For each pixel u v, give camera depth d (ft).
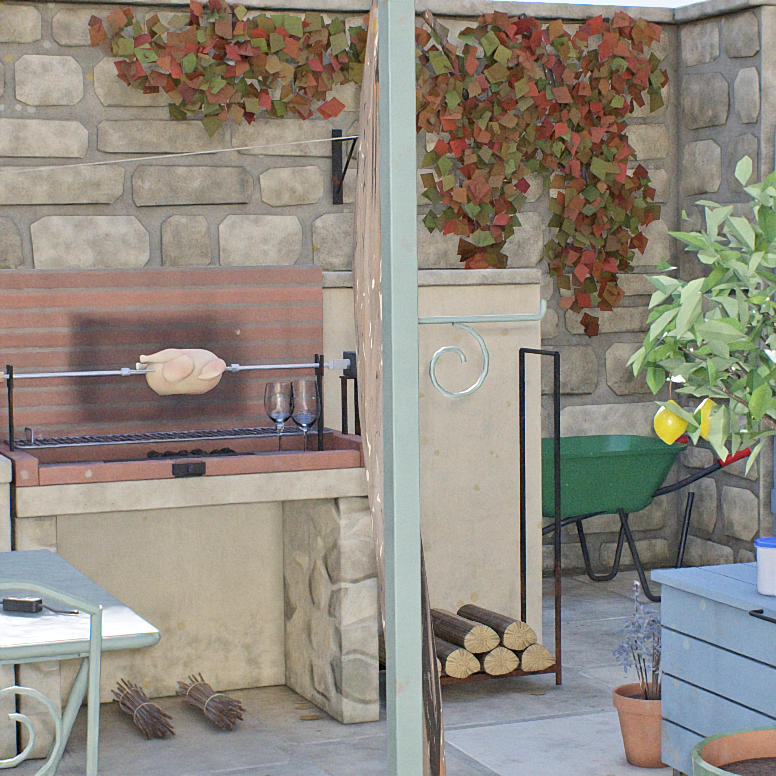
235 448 17.889
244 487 16.364
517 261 23.969
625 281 24.551
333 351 18.503
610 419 24.621
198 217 22.414
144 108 22.117
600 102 23.923
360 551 16.909
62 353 17.221
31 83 21.559
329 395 18.518
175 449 17.673
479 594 19.261
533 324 19.286
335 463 16.661
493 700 17.828
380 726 16.908
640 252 24.313
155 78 21.817
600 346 24.542
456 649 17.722
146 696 17.375
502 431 19.236
